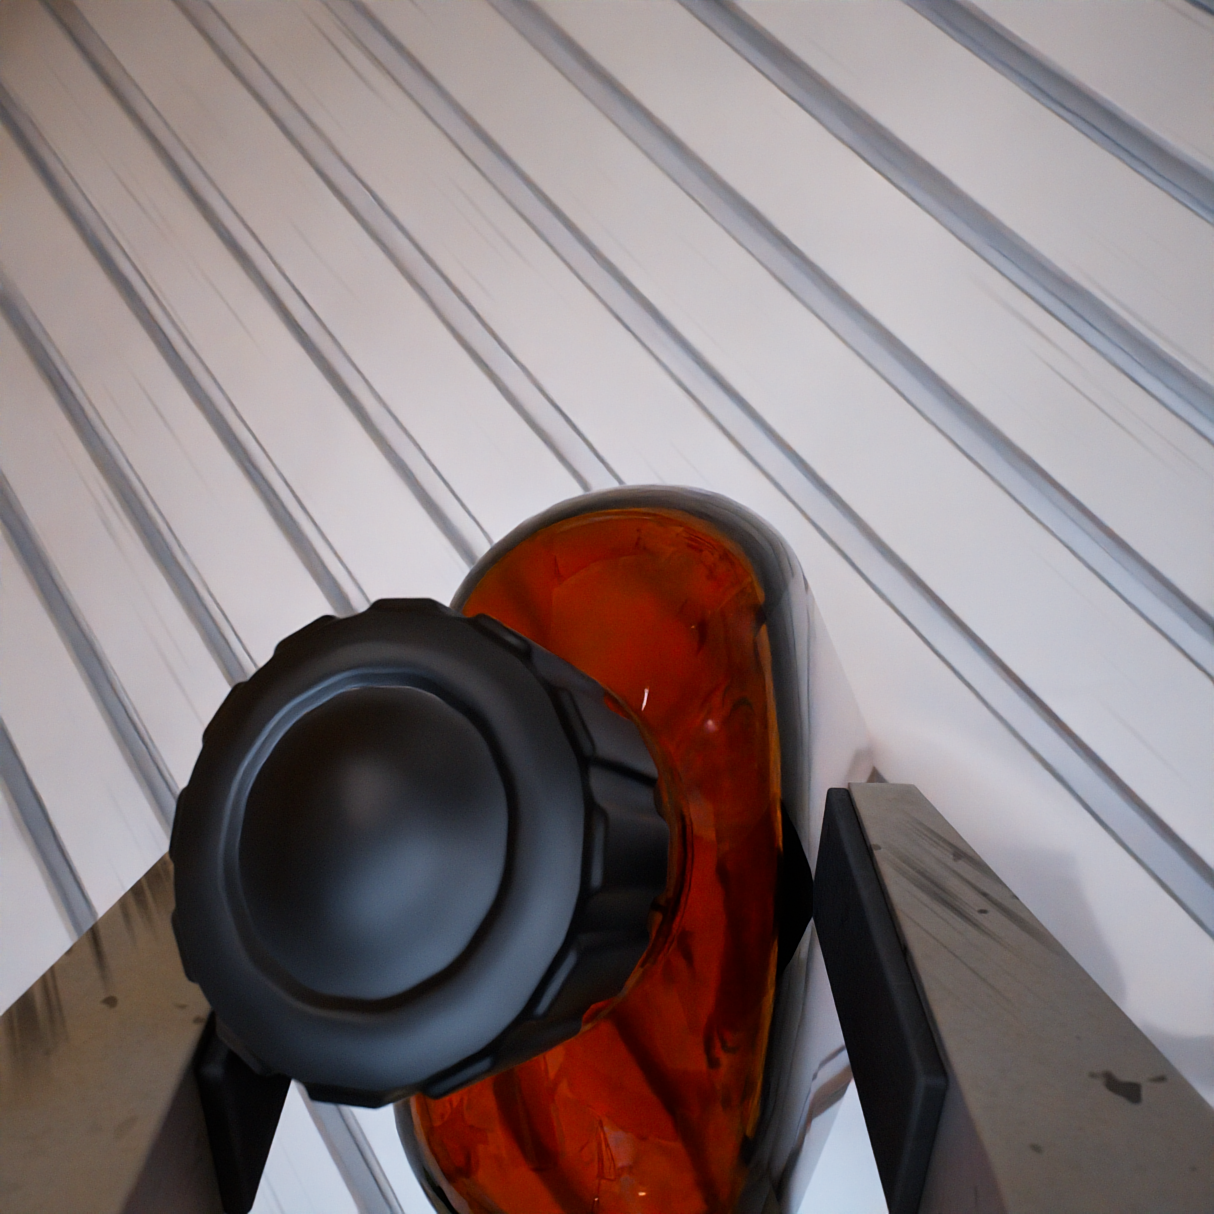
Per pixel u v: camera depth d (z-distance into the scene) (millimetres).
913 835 93
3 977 323
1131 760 247
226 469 347
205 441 353
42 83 419
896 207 299
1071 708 253
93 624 347
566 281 326
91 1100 68
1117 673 252
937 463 277
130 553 350
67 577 355
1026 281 295
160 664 335
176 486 352
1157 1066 72
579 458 323
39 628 353
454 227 344
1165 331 269
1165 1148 67
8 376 387
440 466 323
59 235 397
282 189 370
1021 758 254
